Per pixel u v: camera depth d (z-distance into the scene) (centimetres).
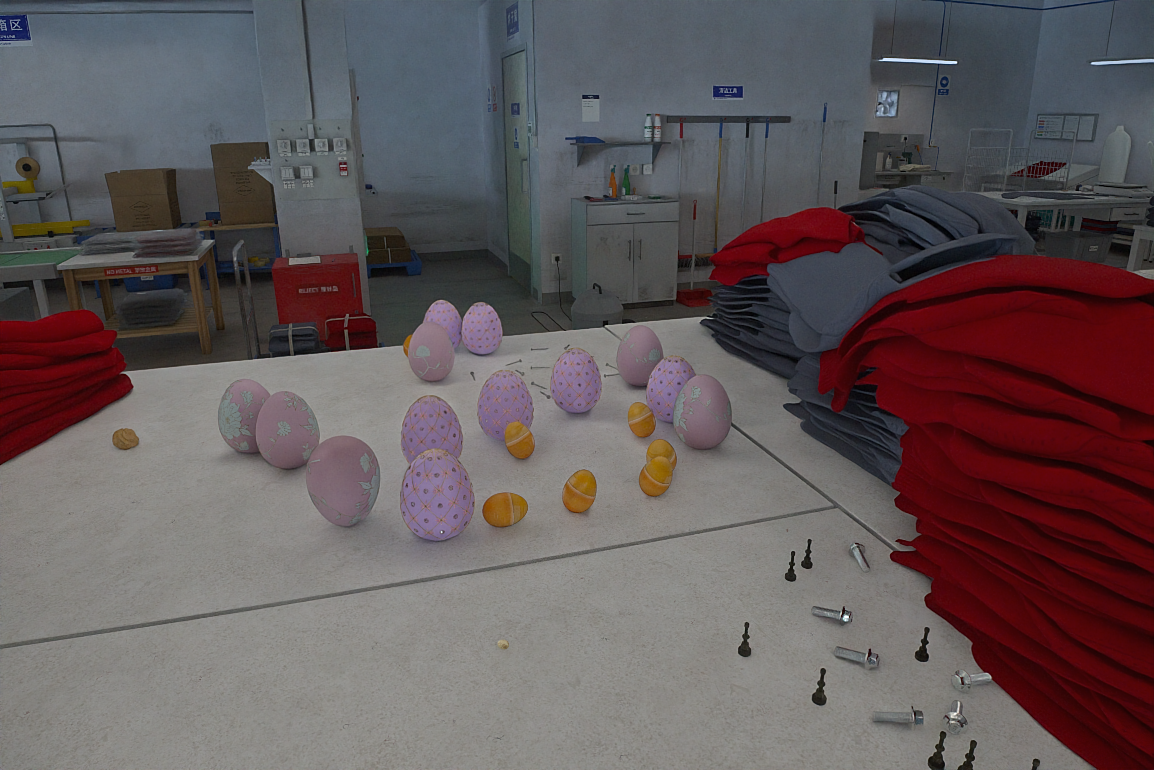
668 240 616.2
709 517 122.0
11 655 89.4
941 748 72.3
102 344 165.2
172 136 738.7
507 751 76.5
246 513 124.1
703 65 623.9
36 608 98.7
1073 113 967.4
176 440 153.1
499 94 726.5
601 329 231.9
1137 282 92.1
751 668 87.9
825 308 153.9
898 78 958.8
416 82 791.6
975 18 964.8
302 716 81.0
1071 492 79.0
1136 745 69.6
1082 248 718.6
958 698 82.3
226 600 101.1
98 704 82.0
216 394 179.3
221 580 105.6
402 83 787.9
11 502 127.3
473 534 117.6
